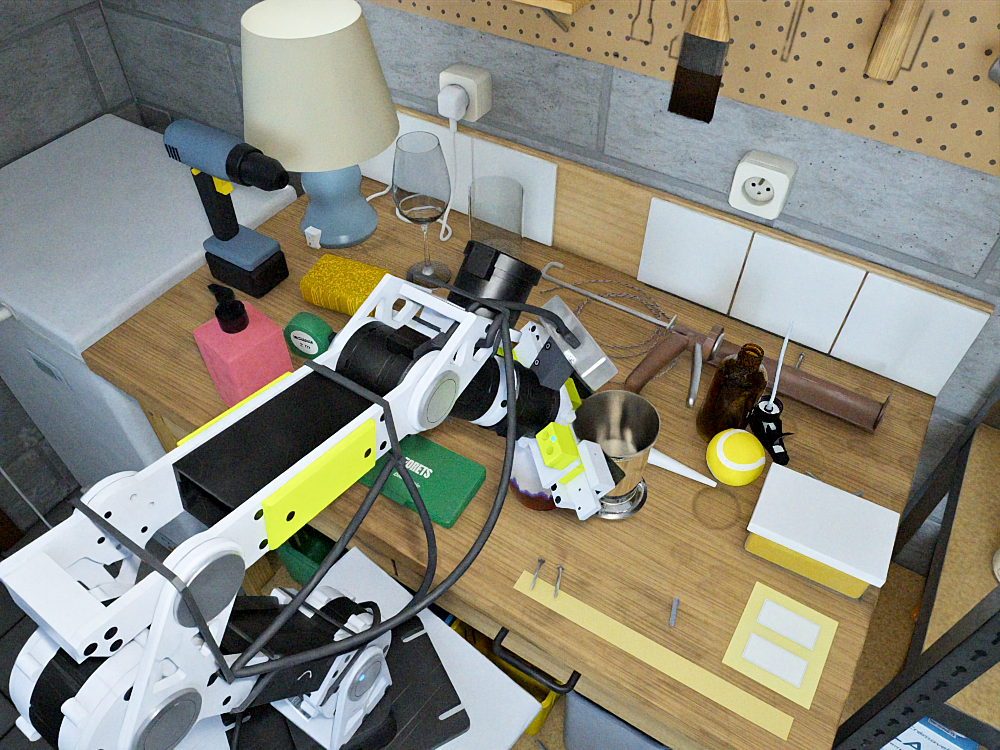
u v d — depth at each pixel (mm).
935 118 741
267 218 1315
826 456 894
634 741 1076
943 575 806
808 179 889
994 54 677
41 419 1601
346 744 613
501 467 882
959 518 856
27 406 1598
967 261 844
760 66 807
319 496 405
